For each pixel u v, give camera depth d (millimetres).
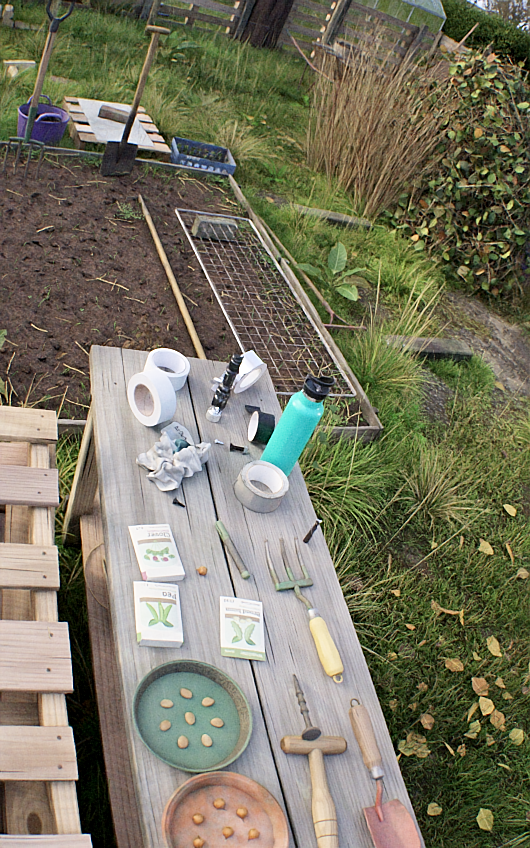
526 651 2293
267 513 1418
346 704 1148
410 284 4045
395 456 2839
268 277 3173
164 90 5179
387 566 2408
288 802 980
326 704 1136
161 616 1132
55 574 1100
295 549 1373
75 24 5823
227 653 1139
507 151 4021
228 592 1240
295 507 1460
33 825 890
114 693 1484
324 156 4909
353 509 2474
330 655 1176
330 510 2372
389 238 4462
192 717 1025
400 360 3277
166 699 1035
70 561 1939
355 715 1071
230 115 5172
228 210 3776
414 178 4266
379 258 4240
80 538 1889
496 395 3580
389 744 1114
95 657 1533
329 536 2386
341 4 6853
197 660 1088
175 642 1107
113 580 1173
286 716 1094
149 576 1183
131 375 1578
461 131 4106
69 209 3228
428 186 4390
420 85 4111
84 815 1443
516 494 2997
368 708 1156
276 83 6603
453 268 4378
